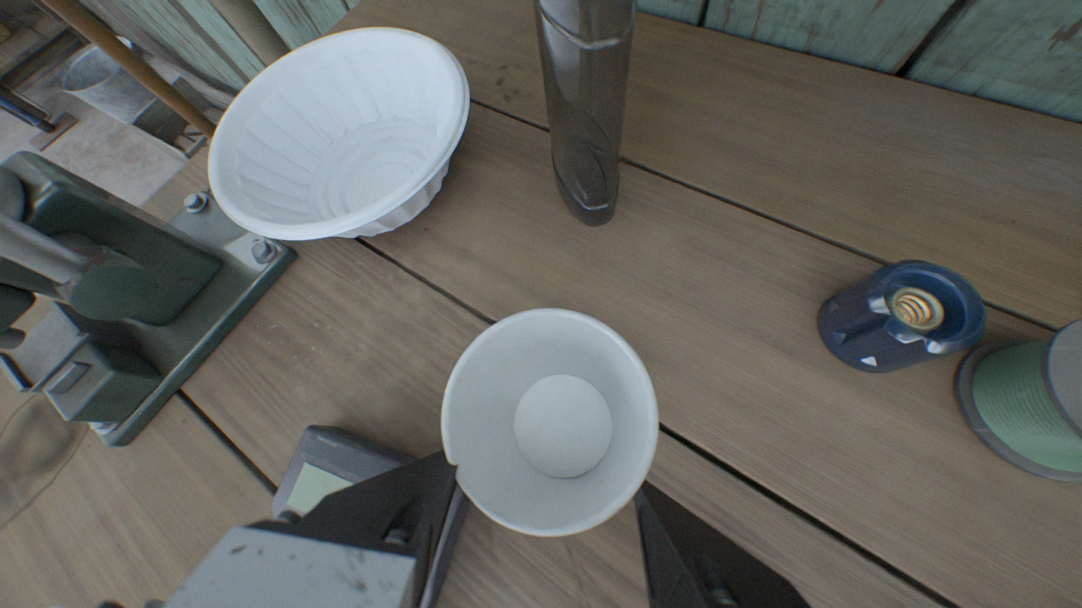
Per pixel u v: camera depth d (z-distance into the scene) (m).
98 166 1.575
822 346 0.219
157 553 0.227
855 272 0.232
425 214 0.294
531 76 0.335
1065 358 0.160
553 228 0.273
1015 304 0.213
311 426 0.218
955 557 0.176
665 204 0.268
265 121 0.275
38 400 0.279
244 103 0.265
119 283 0.187
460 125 0.228
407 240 0.287
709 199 0.264
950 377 0.204
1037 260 0.220
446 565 0.197
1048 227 0.226
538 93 0.326
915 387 0.204
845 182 0.255
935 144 0.256
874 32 0.278
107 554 0.231
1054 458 0.171
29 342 0.242
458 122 0.227
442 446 0.227
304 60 0.278
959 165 0.248
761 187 0.262
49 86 1.860
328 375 0.255
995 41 0.248
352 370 0.254
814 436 0.202
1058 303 0.210
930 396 0.202
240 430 0.249
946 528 0.181
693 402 0.217
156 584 0.220
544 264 0.263
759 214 0.259
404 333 0.258
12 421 0.275
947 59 0.268
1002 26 0.241
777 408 0.210
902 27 0.267
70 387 0.227
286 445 0.241
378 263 0.283
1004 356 0.189
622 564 0.193
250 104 0.268
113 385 0.231
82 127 1.694
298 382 0.256
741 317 0.231
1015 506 0.180
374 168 0.315
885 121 0.268
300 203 0.280
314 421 0.244
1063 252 0.220
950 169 0.248
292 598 0.074
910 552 0.179
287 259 0.286
